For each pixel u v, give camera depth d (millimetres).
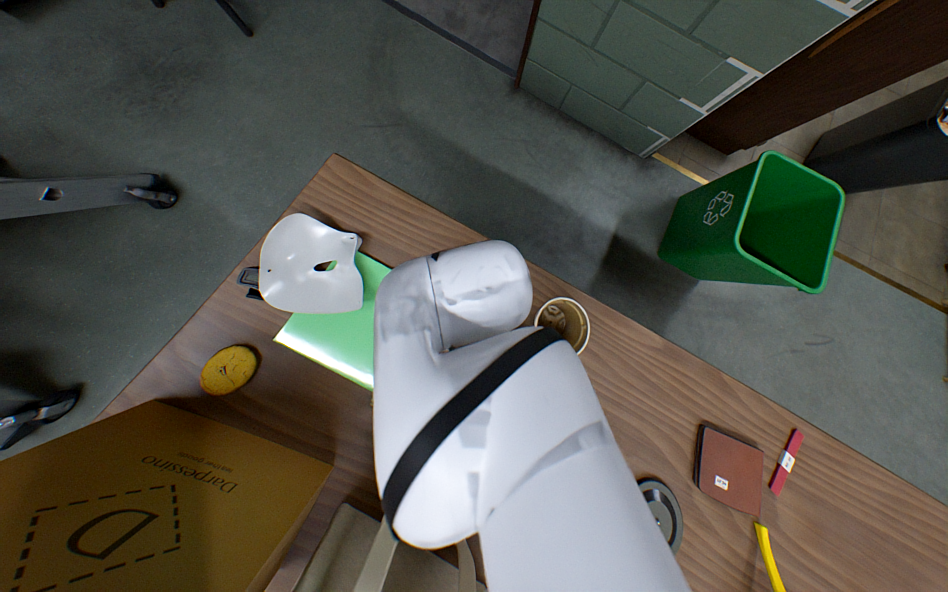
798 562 602
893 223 1763
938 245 1766
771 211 1365
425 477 161
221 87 1398
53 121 1279
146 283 1189
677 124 1323
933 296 1682
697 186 1644
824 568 607
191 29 1442
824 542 617
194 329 547
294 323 560
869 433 1458
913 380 1551
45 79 1312
